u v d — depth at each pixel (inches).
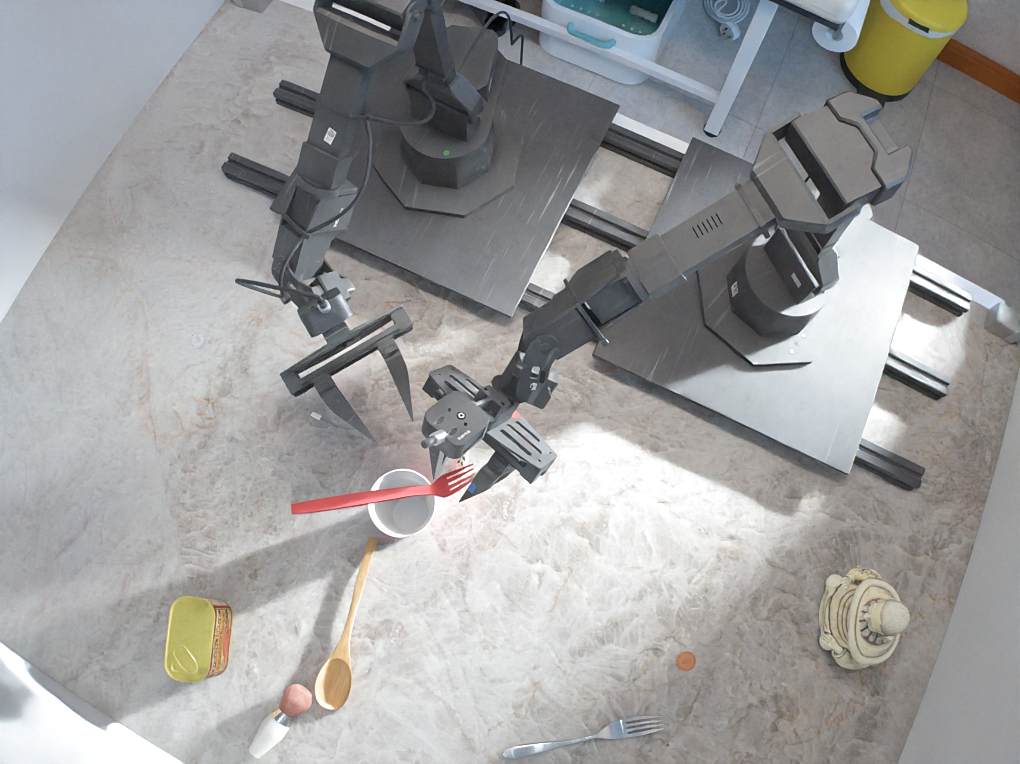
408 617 38.24
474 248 42.08
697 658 38.11
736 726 37.22
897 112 82.27
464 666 37.69
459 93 36.56
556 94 44.94
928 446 41.44
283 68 46.62
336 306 29.13
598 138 44.21
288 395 41.05
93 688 36.51
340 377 41.41
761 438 41.27
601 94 81.04
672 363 40.71
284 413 40.79
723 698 37.60
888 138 25.52
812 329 41.13
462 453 27.75
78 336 41.54
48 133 38.74
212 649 34.74
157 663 37.06
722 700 37.57
